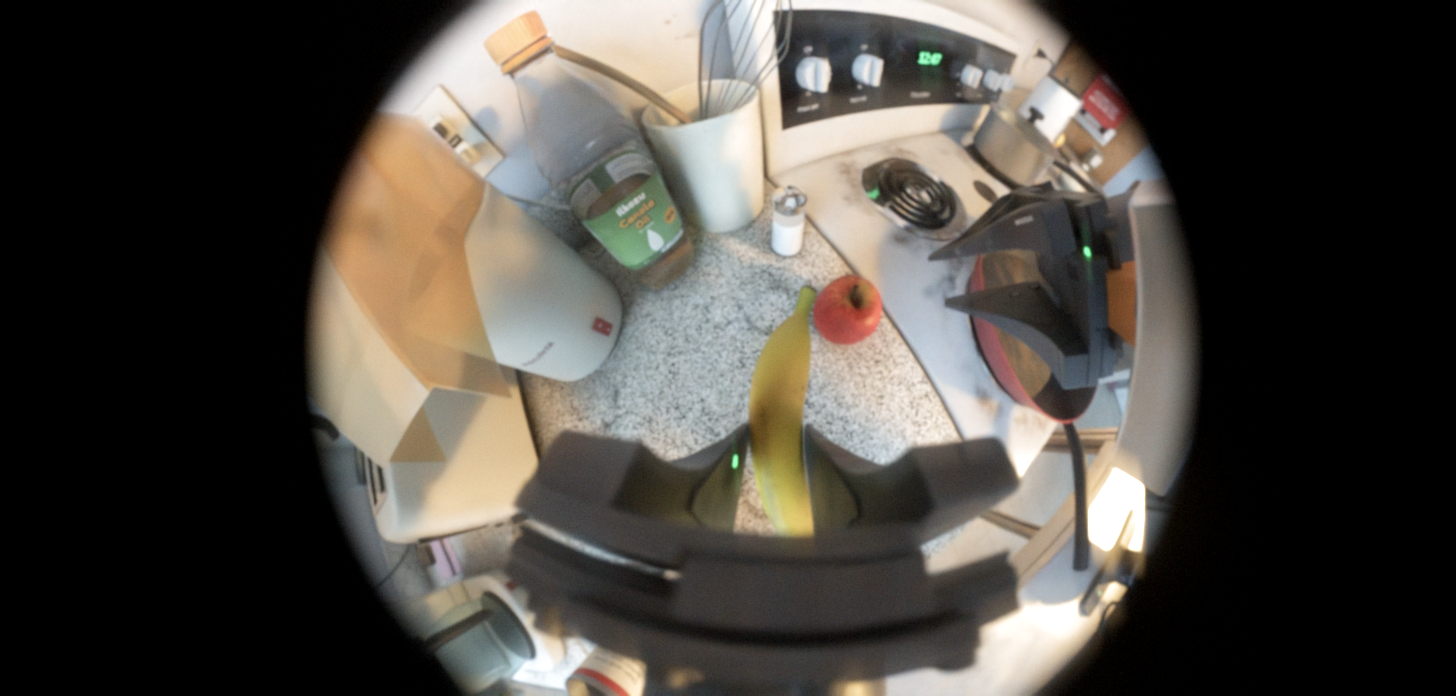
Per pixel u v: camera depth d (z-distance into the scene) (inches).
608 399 10.32
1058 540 5.46
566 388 10.61
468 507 4.94
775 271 11.14
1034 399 8.22
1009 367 7.20
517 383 10.21
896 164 12.80
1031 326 3.48
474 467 5.82
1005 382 8.14
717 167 7.97
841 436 9.28
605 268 12.05
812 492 4.27
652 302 11.26
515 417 9.10
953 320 10.17
